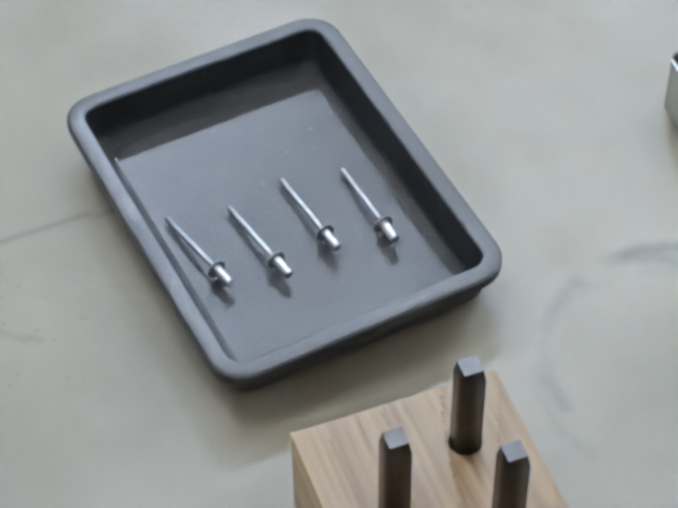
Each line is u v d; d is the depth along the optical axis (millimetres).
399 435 504
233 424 589
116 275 625
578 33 692
